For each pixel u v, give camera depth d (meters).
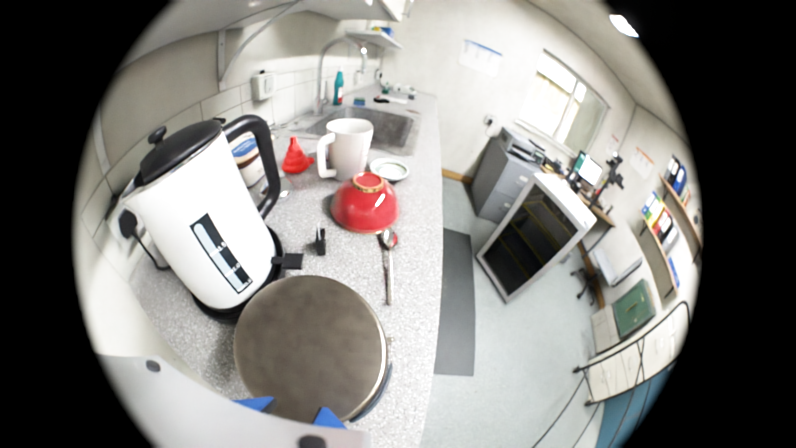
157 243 0.098
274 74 0.433
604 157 1.390
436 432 0.688
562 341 1.088
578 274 1.543
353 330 0.148
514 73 1.284
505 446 0.561
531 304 1.326
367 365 0.130
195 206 0.111
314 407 0.100
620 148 1.136
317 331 0.141
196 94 0.232
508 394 0.835
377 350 0.140
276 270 0.255
